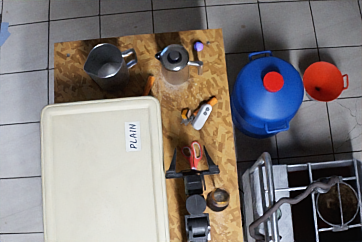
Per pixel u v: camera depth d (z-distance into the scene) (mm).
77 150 1638
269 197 1596
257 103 2195
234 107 2380
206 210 1797
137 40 1955
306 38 2705
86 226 1580
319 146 2565
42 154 1627
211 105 1867
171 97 1898
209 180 1822
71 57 1947
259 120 2212
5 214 2524
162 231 1560
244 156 2565
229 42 2710
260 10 2751
